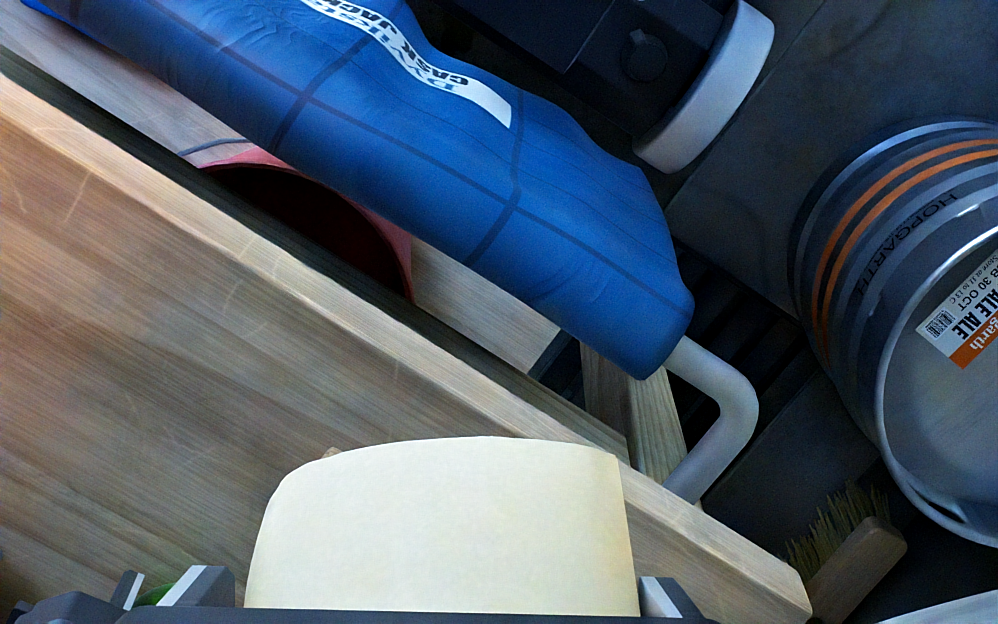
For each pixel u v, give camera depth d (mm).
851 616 1510
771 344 1424
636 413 682
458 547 226
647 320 531
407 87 608
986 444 1076
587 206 594
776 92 1306
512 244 518
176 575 525
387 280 1162
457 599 217
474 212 513
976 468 1090
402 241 982
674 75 1089
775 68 1296
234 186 1129
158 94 1101
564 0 1086
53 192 456
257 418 493
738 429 562
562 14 1091
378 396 487
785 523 1523
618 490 246
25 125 448
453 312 1179
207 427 495
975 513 1115
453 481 243
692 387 1449
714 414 1463
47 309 476
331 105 499
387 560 225
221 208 578
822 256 1219
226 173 1089
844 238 1176
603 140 1332
